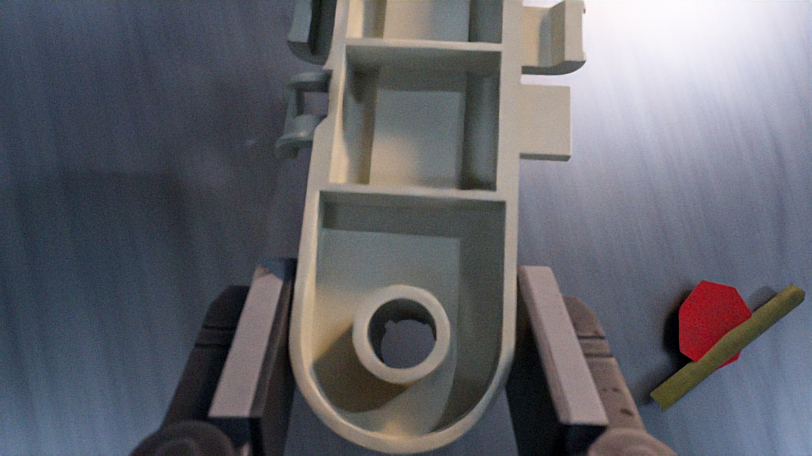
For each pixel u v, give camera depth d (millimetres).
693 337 191
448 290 102
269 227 176
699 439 191
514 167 100
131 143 173
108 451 161
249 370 81
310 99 184
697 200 203
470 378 98
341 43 108
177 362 167
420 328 180
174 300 169
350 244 105
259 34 184
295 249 177
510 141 102
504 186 99
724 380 195
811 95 217
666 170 202
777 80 215
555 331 91
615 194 198
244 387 78
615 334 191
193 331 169
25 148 168
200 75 179
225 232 174
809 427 198
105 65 175
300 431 170
